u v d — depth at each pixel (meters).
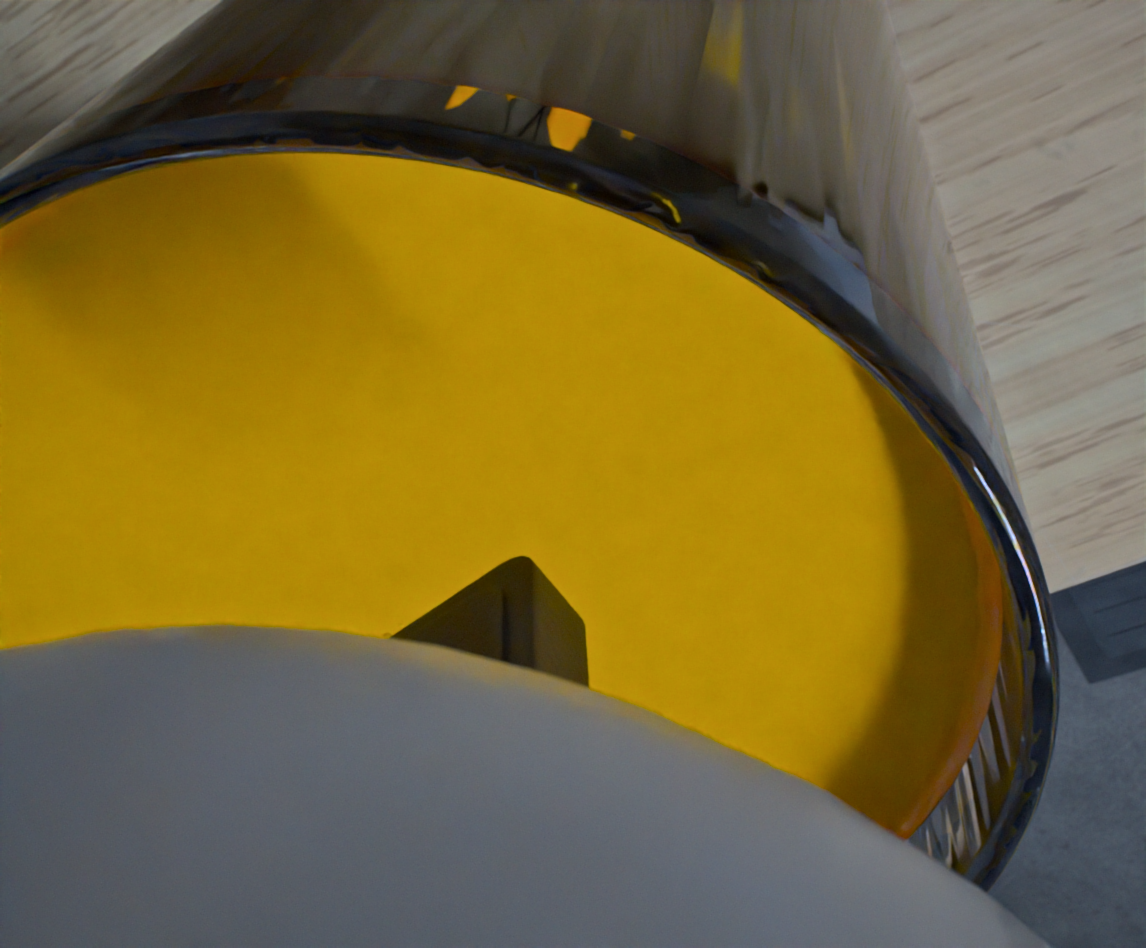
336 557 0.120
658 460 0.110
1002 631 0.113
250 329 0.109
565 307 0.104
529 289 0.104
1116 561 0.291
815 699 0.122
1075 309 0.262
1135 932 1.648
